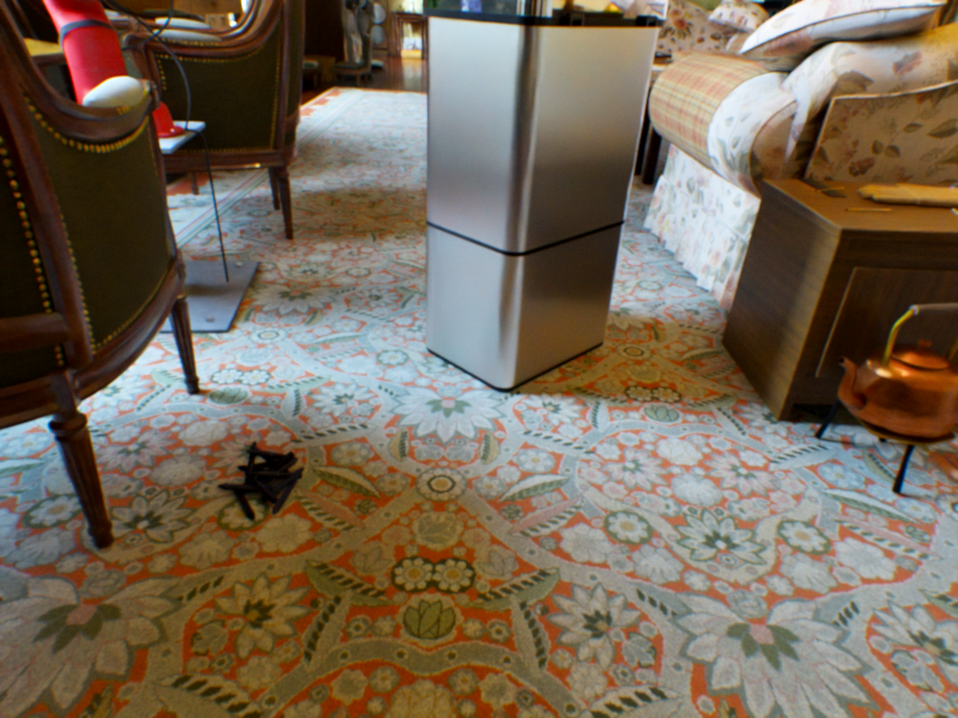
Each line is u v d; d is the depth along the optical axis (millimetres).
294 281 1989
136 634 898
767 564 1064
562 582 1005
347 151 3654
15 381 843
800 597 1009
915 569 1078
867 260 1255
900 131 1580
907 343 1334
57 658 869
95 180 861
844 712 856
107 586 965
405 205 2787
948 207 1354
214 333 1665
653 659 899
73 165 820
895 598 1022
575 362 1625
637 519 1136
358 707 819
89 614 924
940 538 1146
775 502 1198
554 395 1481
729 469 1276
